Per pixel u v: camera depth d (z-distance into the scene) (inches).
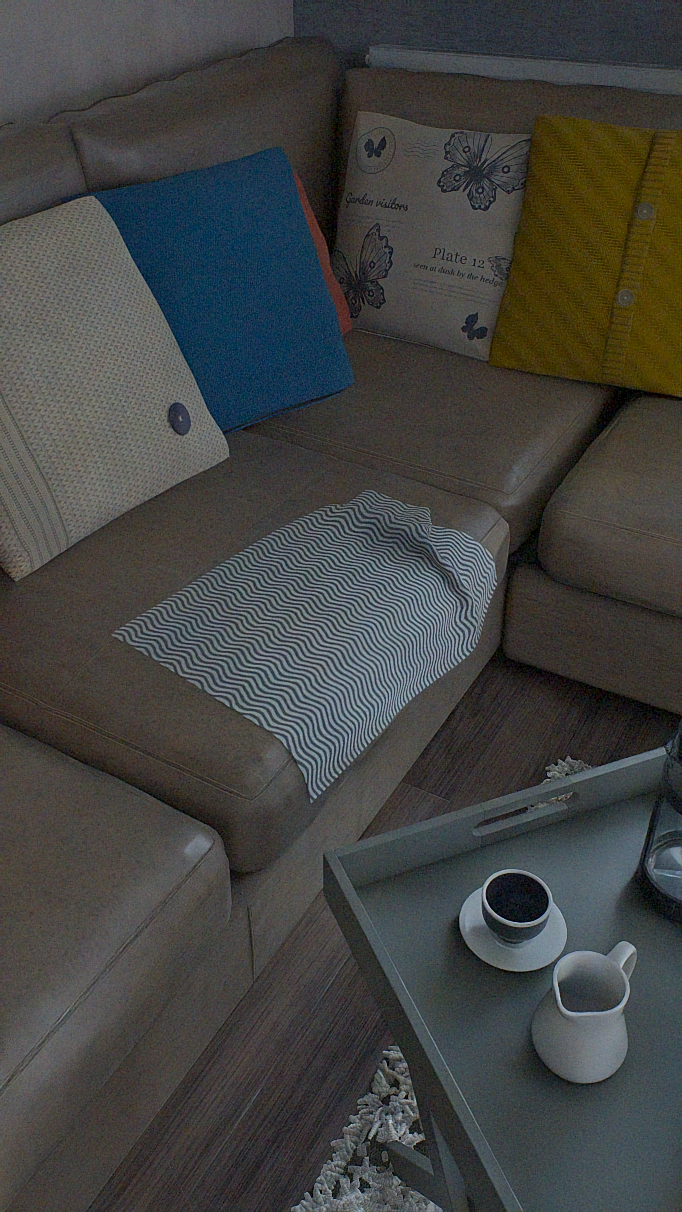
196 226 67.36
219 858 43.84
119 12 83.76
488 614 71.27
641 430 72.78
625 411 76.44
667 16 87.63
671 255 72.73
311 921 59.60
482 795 67.64
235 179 69.32
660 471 68.19
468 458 70.44
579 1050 31.67
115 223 65.63
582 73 89.61
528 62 91.38
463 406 75.85
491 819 65.93
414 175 80.50
